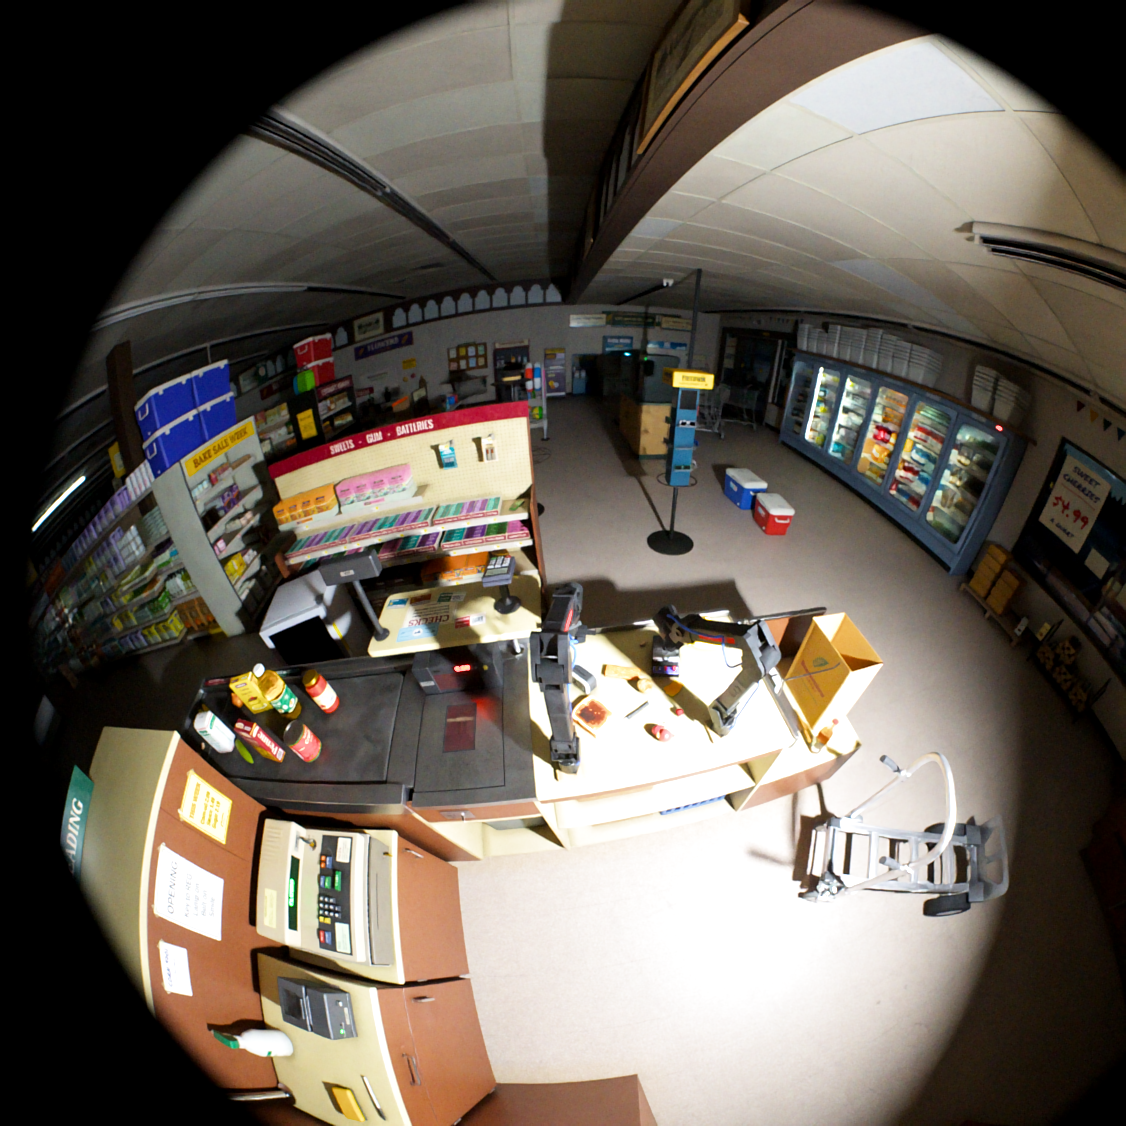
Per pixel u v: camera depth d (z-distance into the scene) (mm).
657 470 5022
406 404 3079
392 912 688
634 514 3956
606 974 1101
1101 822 1172
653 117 488
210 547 1471
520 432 1955
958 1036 594
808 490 5076
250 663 1909
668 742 1095
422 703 1089
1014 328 1330
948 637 2890
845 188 713
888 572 3604
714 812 1625
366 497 1696
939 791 1779
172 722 1164
